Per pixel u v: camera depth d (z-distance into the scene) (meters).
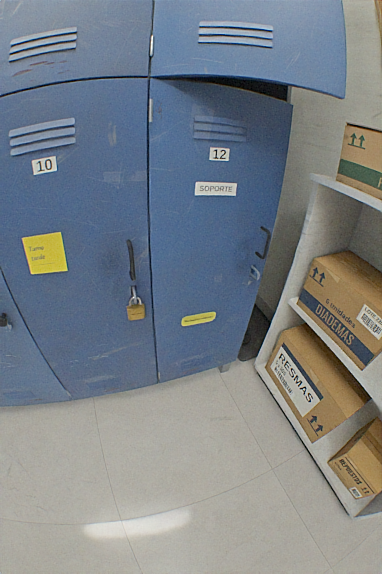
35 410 0.694
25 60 0.189
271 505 0.457
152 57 0.258
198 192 0.427
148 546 0.347
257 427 0.712
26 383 0.553
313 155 0.715
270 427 0.707
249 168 0.431
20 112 0.239
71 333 0.509
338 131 0.575
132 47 0.238
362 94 0.425
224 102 0.338
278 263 1.055
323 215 0.518
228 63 0.243
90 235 0.402
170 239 0.465
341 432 0.576
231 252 0.538
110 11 0.183
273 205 0.502
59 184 0.331
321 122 0.625
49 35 0.175
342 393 0.506
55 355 0.531
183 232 0.466
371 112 0.428
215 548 0.344
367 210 0.544
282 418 0.734
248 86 0.471
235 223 0.496
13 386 0.543
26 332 0.462
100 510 0.434
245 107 0.353
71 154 0.312
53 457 0.557
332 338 0.519
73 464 0.554
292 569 0.222
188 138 0.361
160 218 0.432
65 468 0.535
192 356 0.726
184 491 0.521
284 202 0.935
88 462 0.572
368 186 0.344
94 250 0.421
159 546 0.350
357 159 0.347
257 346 1.034
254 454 0.624
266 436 0.678
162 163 0.374
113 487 0.511
